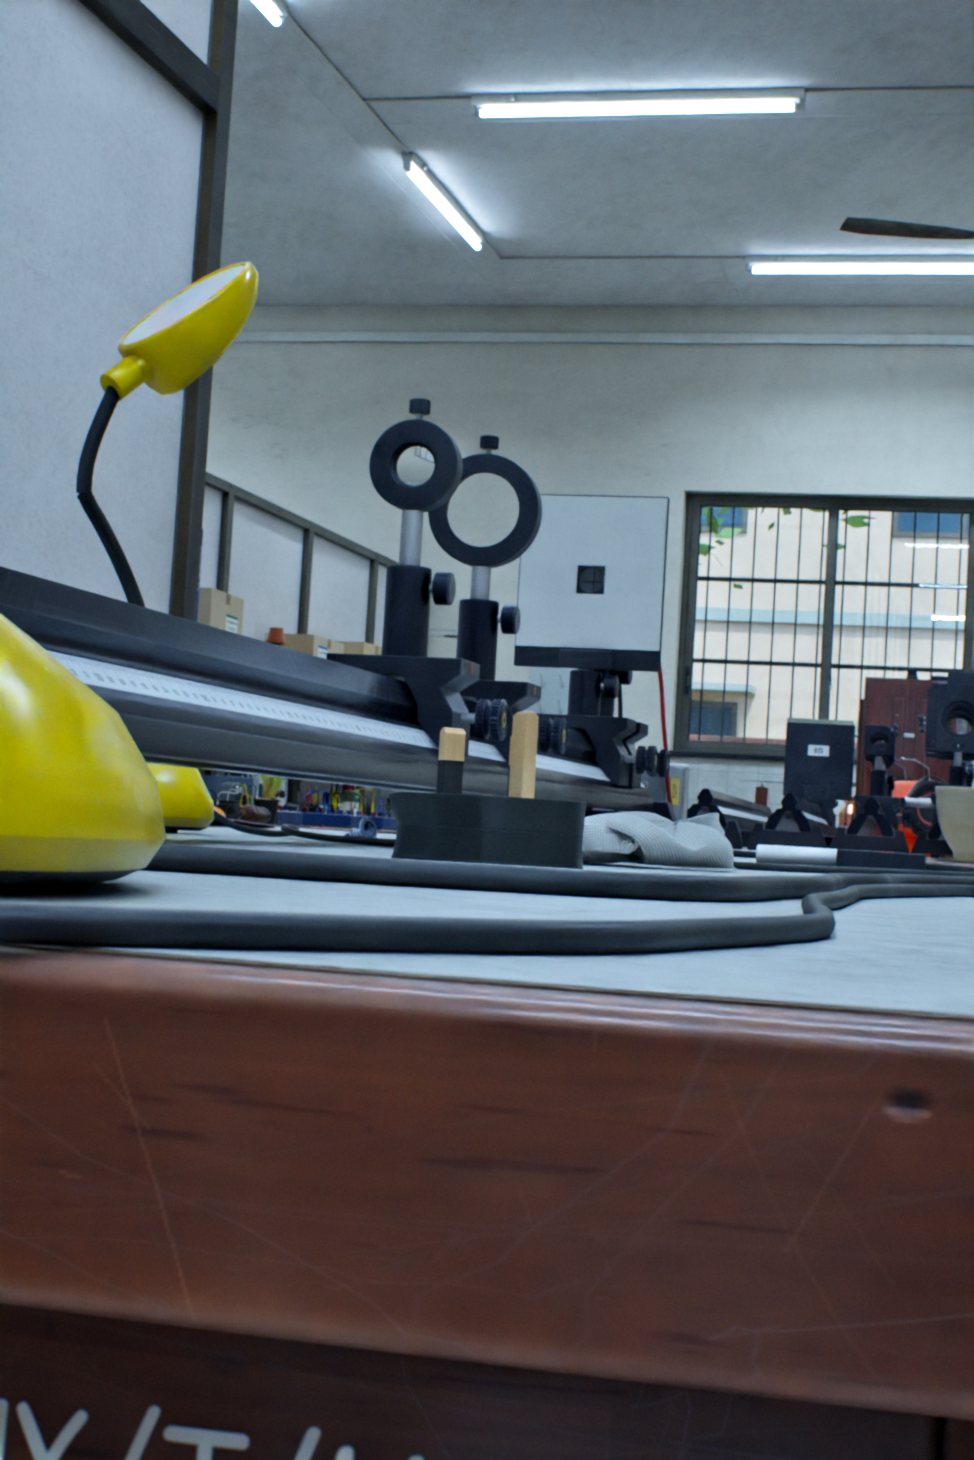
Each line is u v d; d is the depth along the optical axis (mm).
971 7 6909
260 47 7684
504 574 11254
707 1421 218
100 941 214
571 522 1687
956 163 8512
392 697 1129
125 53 3440
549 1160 195
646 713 11034
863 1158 189
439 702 1159
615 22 7246
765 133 8299
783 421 10952
